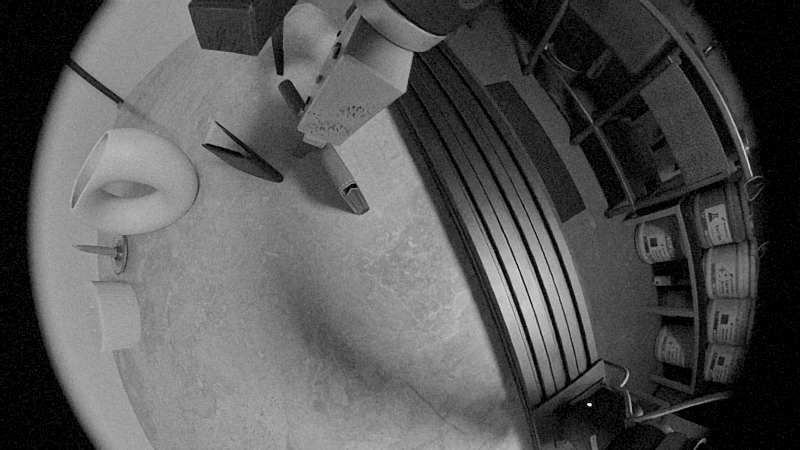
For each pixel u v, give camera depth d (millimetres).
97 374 163
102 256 290
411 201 292
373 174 300
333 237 287
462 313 268
